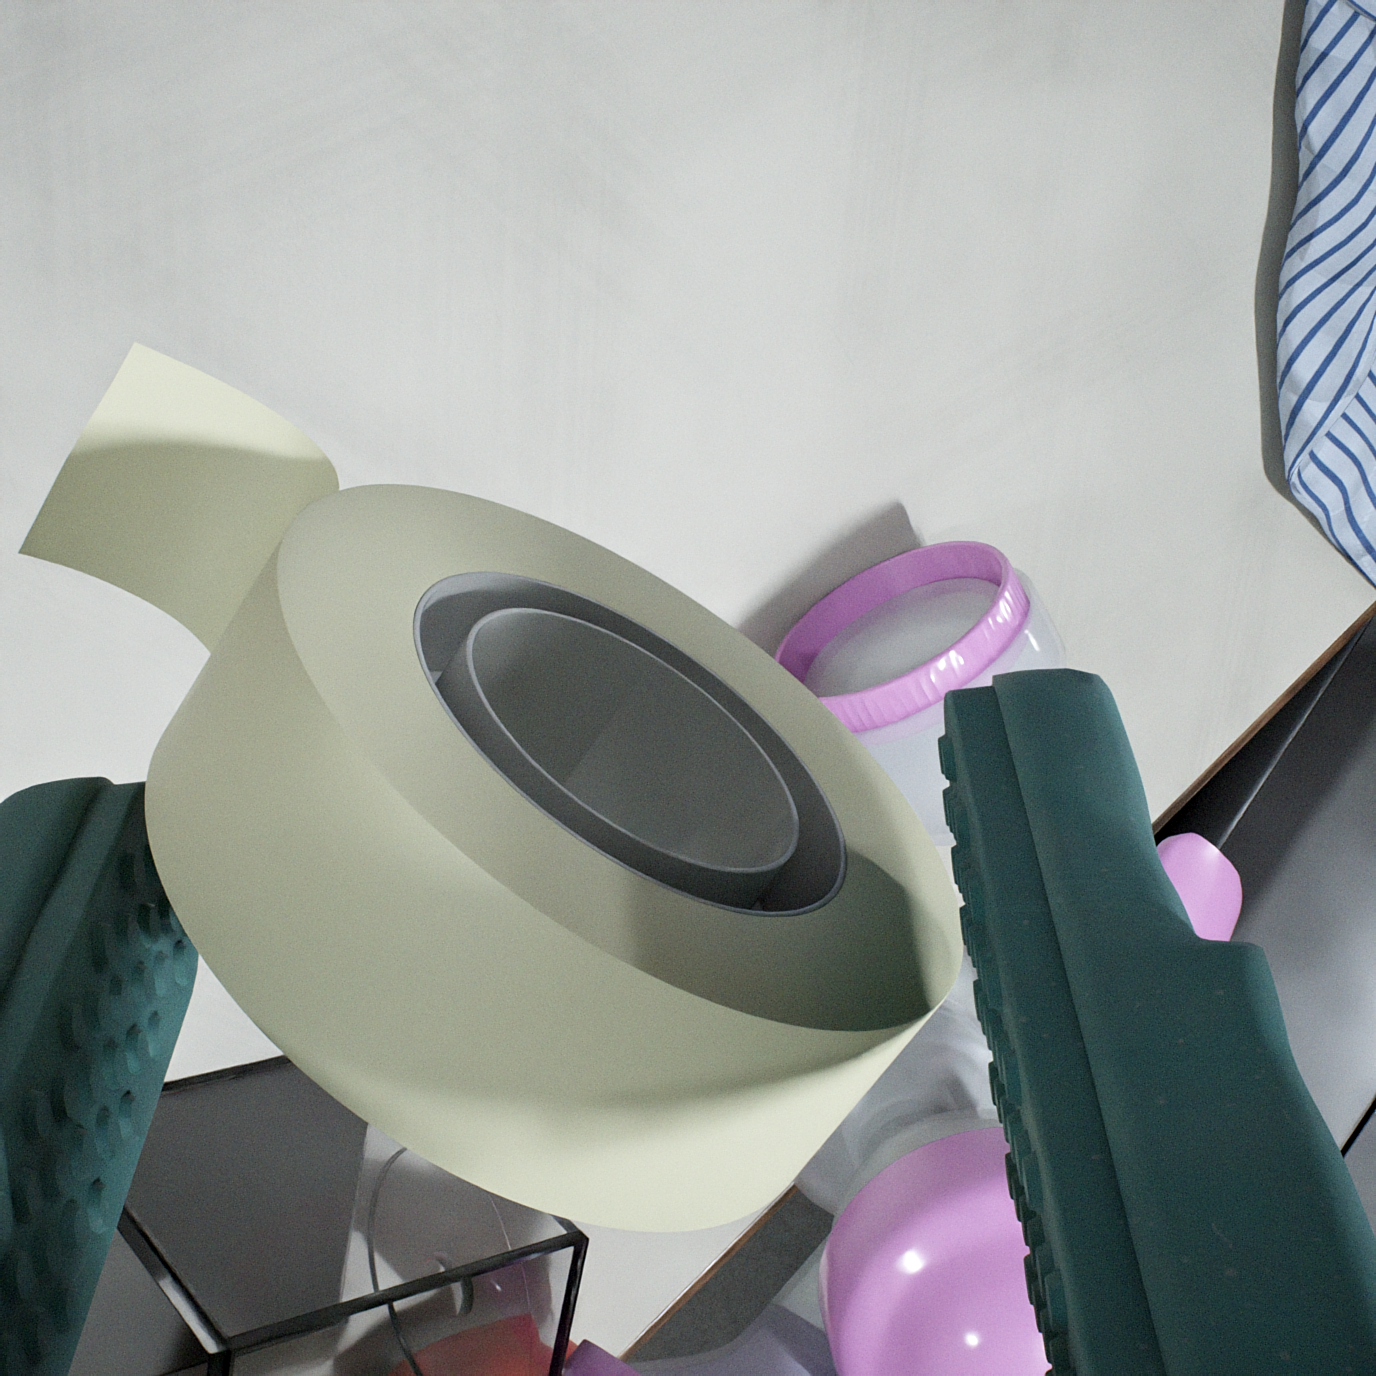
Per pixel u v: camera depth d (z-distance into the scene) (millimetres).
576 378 443
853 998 143
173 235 379
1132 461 561
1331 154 529
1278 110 539
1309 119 529
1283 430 581
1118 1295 101
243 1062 464
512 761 144
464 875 130
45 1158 129
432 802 133
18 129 355
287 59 378
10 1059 128
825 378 485
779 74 443
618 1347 583
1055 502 549
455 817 133
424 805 132
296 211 391
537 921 130
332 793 134
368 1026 135
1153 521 576
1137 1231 103
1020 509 542
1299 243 545
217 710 144
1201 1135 108
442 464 432
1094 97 499
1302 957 862
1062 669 153
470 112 404
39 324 371
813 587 509
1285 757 879
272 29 374
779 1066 138
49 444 381
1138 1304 101
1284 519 611
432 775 135
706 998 133
